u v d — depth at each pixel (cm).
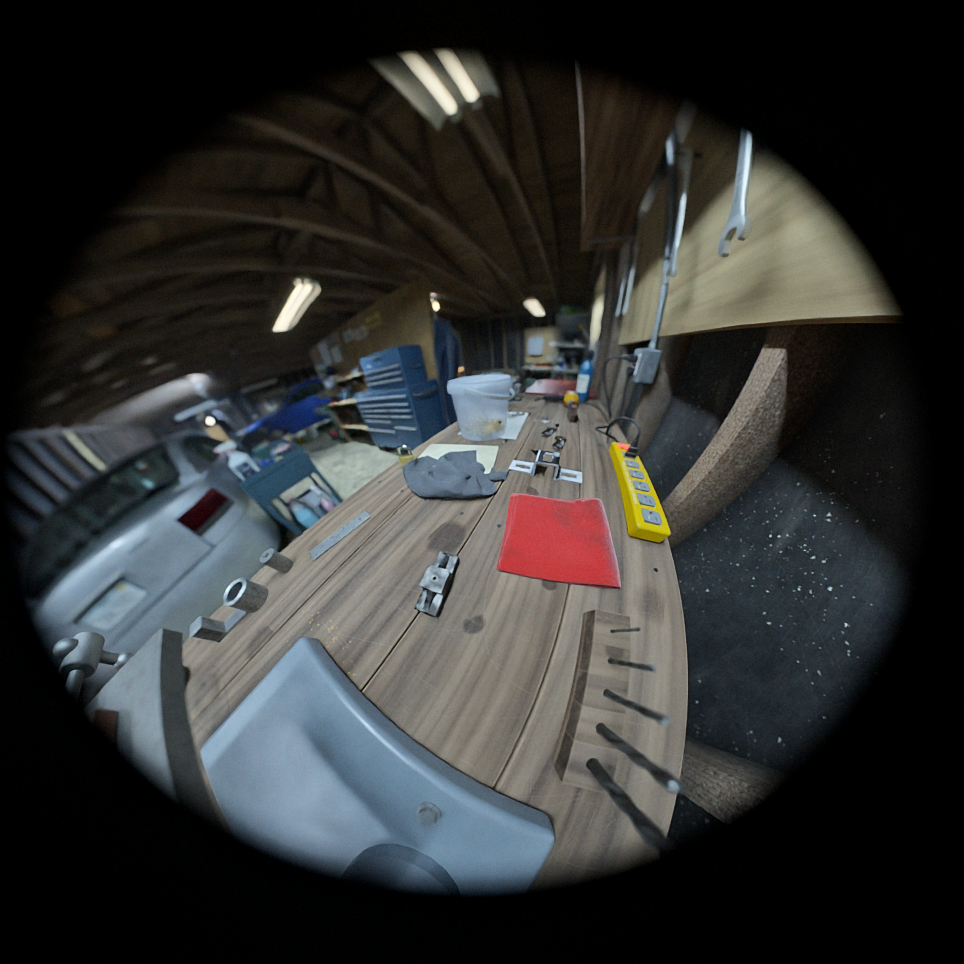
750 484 13.2
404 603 18.9
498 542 25.5
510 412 76.4
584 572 18.5
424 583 18.7
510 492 34.3
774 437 8.9
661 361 32.8
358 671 11.8
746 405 10.5
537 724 7.4
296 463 90.1
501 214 102.4
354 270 112.0
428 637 15.4
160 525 30.4
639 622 12.8
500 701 9.6
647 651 10.1
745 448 12.0
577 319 193.3
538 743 6.0
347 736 5.4
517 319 360.9
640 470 29.7
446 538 27.1
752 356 11.4
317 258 80.8
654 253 20.2
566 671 10.9
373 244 79.5
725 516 16.7
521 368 453.3
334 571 22.8
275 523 108.7
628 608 14.4
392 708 9.0
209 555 48.5
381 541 27.4
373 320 156.5
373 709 8.3
